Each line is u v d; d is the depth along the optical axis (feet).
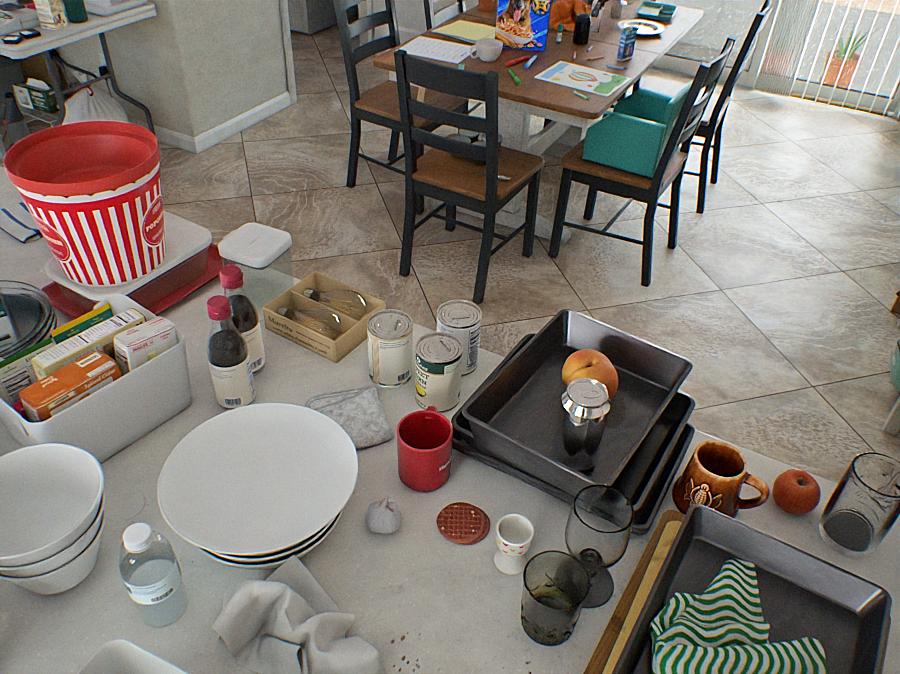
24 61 13.655
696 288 10.315
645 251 9.994
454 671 2.964
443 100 11.262
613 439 3.595
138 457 3.752
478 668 2.977
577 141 12.898
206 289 4.865
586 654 3.038
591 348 4.053
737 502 3.531
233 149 13.089
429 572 3.305
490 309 9.774
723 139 14.159
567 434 3.290
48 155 4.337
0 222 5.323
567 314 4.056
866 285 10.523
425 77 8.289
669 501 3.659
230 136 13.487
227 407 3.975
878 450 8.075
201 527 3.067
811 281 10.551
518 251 10.878
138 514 3.487
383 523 3.367
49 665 2.924
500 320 9.600
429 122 10.725
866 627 2.953
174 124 12.850
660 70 16.869
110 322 3.773
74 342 3.639
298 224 11.236
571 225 10.377
